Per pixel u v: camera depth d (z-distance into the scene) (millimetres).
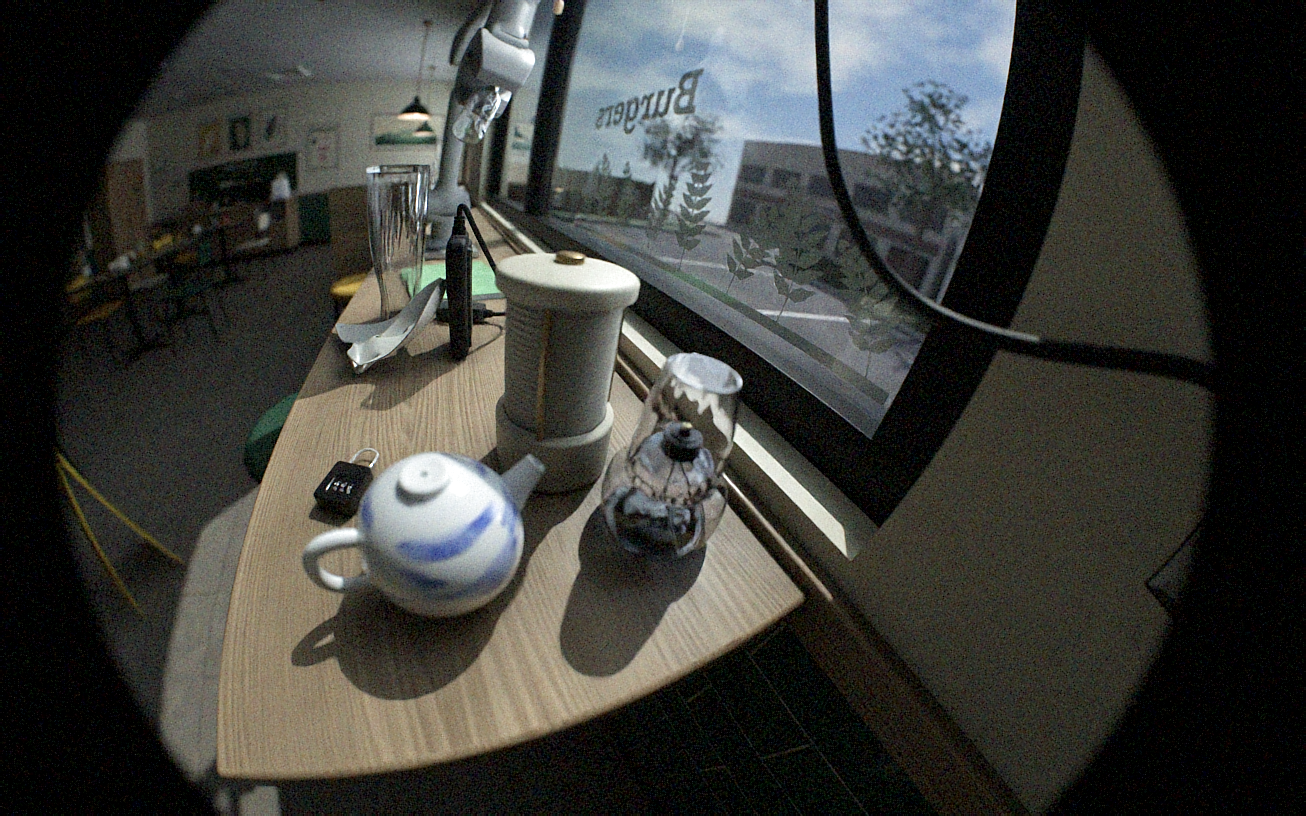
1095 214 61
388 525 121
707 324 368
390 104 3853
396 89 3751
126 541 511
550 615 169
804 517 225
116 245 1504
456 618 154
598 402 226
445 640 143
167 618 455
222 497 896
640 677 149
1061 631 77
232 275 2953
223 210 2902
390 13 1670
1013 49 76
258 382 1508
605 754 669
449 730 108
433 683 124
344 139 3800
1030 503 101
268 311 2264
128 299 1089
